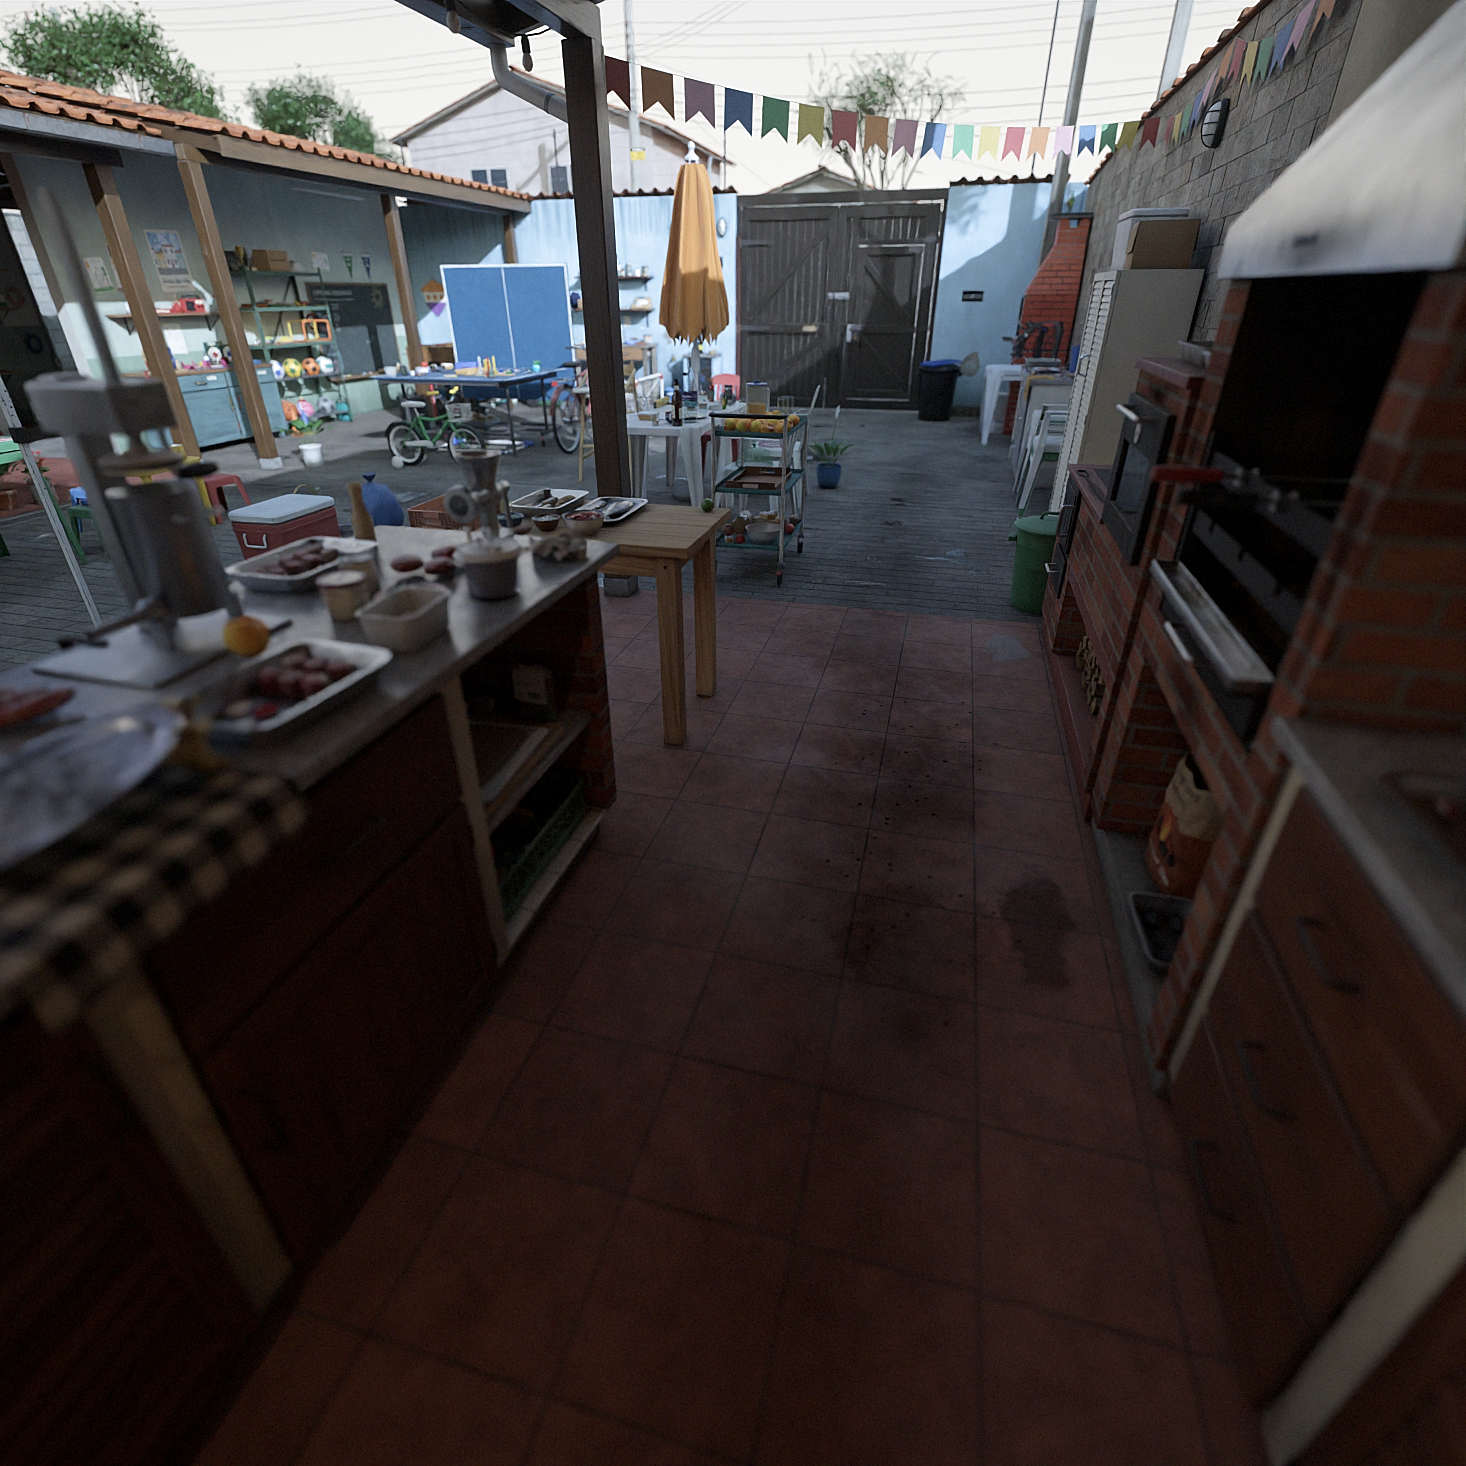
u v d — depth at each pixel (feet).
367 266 35.975
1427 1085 2.697
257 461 26.306
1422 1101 2.711
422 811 4.681
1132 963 6.245
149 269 26.458
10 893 2.834
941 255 32.883
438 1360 4.078
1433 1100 2.660
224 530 18.574
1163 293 13.585
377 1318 4.248
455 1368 4.047
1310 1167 3.327
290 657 4.382
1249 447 5.840
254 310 28.971
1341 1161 3.120
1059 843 7.892
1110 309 13.893
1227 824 4.618
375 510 17.643
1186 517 6.168
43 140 19.691
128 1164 3.081
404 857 4.623
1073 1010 6.054
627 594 14.343
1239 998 4.179
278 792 3.437
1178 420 6.441
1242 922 4.259
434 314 39.400
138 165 25.693
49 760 3.421
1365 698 3.840
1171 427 6.518
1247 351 5.572
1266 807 4.228
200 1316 3.555
